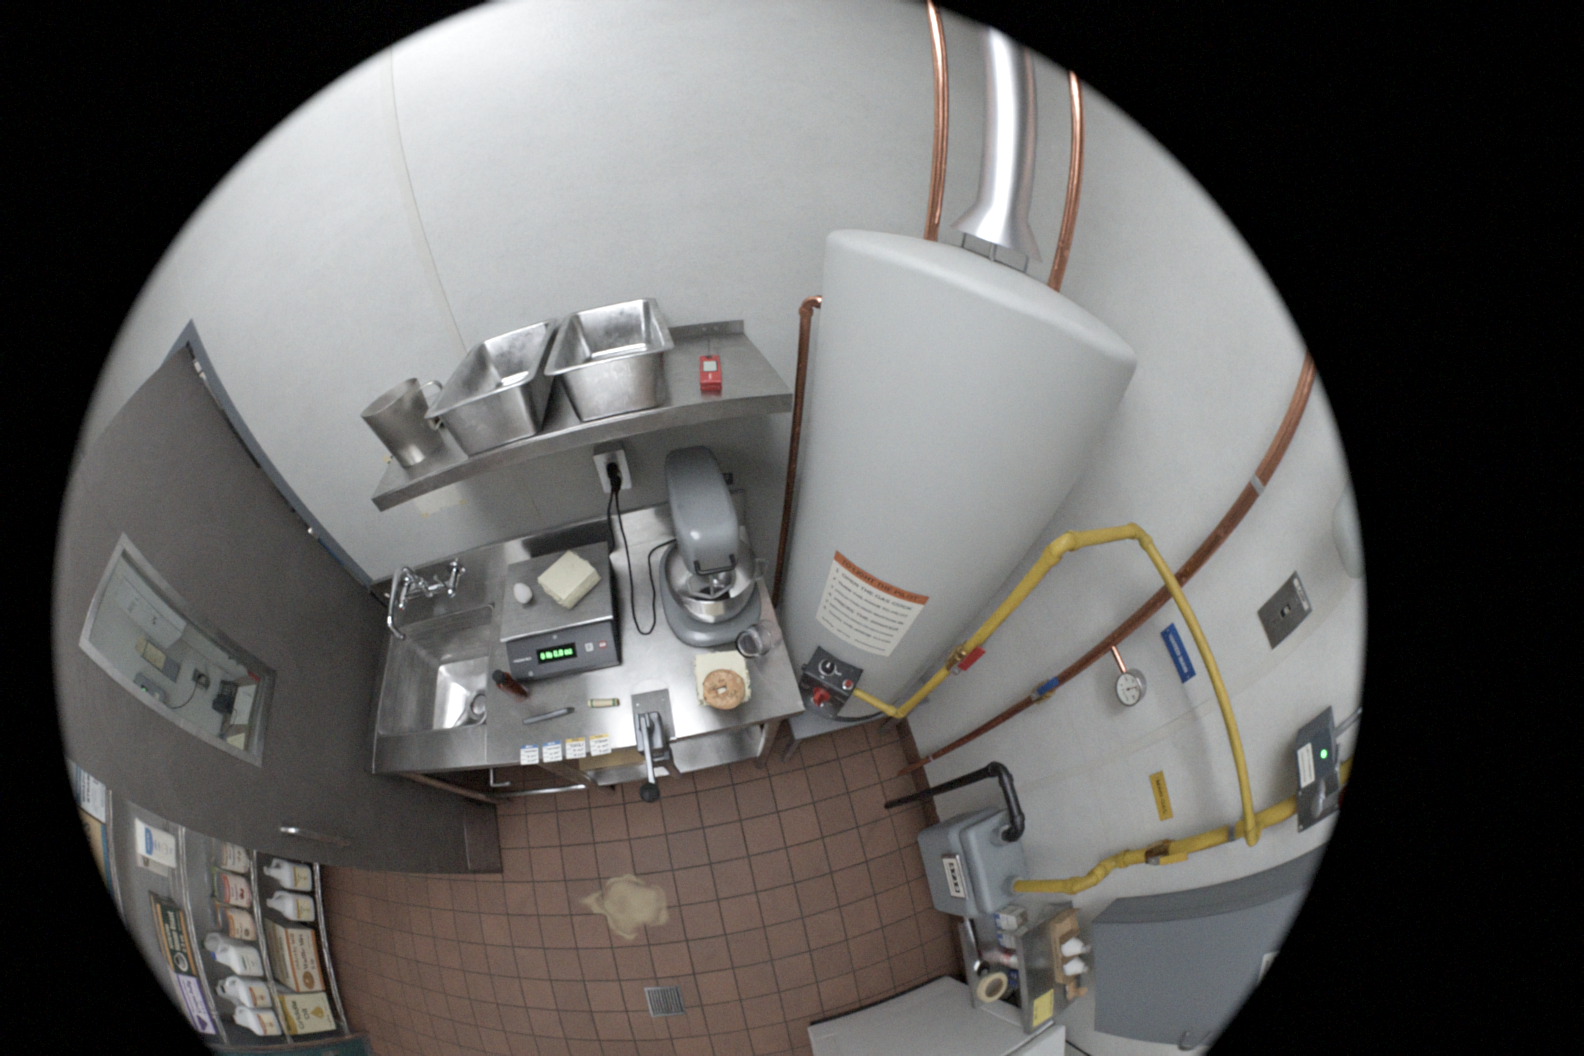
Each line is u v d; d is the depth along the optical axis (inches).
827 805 61.34
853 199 17.73
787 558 56.35
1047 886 22.00
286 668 25.55
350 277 13.79
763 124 12.19
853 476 22.50
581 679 37.81
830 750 66.14
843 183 16.52
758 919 52.44
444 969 45.26
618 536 44.28
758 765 61.67
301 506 28.24
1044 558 15.45
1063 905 24.37
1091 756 24.27
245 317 9.56
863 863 55.67
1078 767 25.78
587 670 38.27
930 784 56.27
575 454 35.62
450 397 19.02
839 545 27.56
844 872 55.26
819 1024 39.60
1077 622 25.77
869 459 20.61
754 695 36.13
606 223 18.28
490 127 8.52
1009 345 10.83
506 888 55.26
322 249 10.17
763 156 14.74
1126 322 11.39
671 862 58.16
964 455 16.29
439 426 23.70
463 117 6.74
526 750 34.27
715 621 35.86
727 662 35.99
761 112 11.21
